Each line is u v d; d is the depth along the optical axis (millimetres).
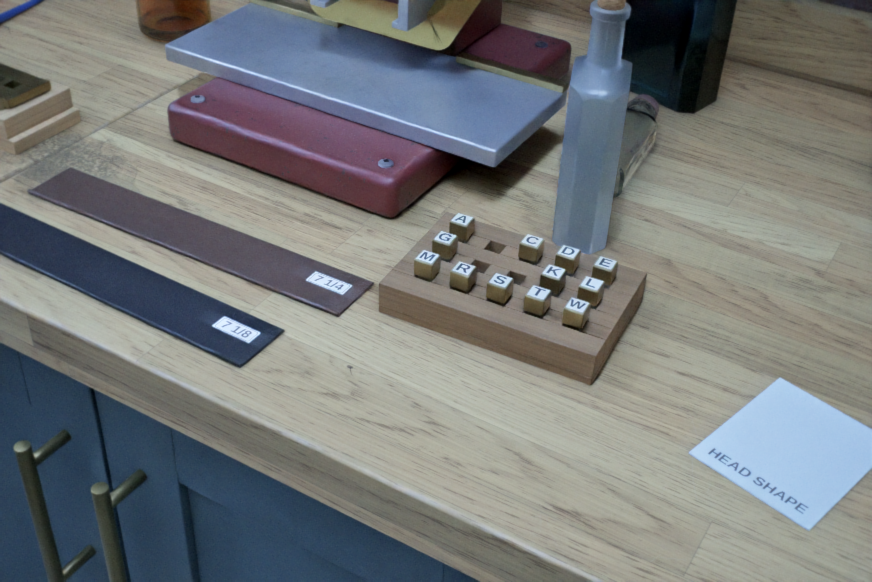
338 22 970
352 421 642
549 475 614
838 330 731
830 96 1017
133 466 786
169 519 798
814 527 591
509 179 872
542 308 684
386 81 891
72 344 704
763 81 1037
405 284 712
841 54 1013
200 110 870
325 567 736
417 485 603
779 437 644
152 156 878
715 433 645
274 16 988
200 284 743
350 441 629
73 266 750
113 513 762
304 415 644
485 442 633
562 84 887
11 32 1056
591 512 593
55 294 728
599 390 673
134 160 872
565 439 637
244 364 678
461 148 821
